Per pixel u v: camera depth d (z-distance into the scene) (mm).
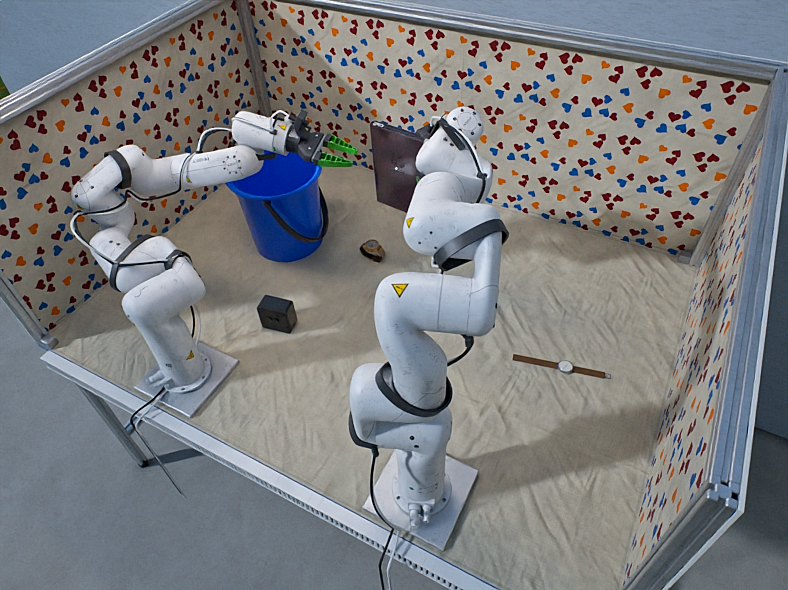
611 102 1494
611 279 1645
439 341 1519
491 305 798
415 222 838
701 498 628
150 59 1618
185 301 1278
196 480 2061
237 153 1308
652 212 1645
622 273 1659
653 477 1173
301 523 1938
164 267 1321
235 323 1596
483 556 1142
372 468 1036
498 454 1291
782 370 1877
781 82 1197
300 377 1460
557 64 1497
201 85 1816
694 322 1369
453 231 825
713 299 1215
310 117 2046
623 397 1377
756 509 1900
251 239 1838
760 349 736
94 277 1684
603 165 1622
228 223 1899
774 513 1888
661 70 1385
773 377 1912
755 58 1274
